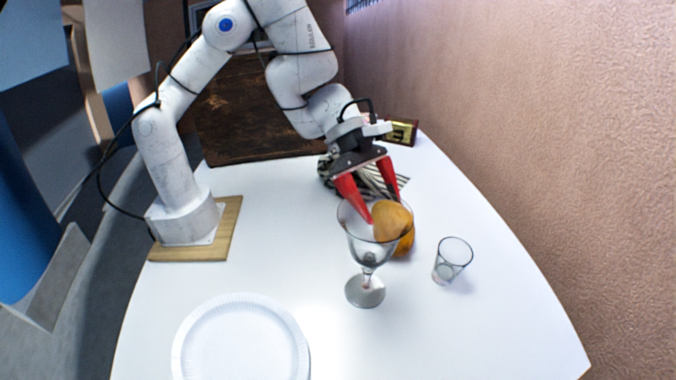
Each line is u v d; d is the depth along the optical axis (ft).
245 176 2.057
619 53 0.529
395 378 0.824
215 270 1.256
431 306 1.103
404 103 4.083
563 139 1.197
